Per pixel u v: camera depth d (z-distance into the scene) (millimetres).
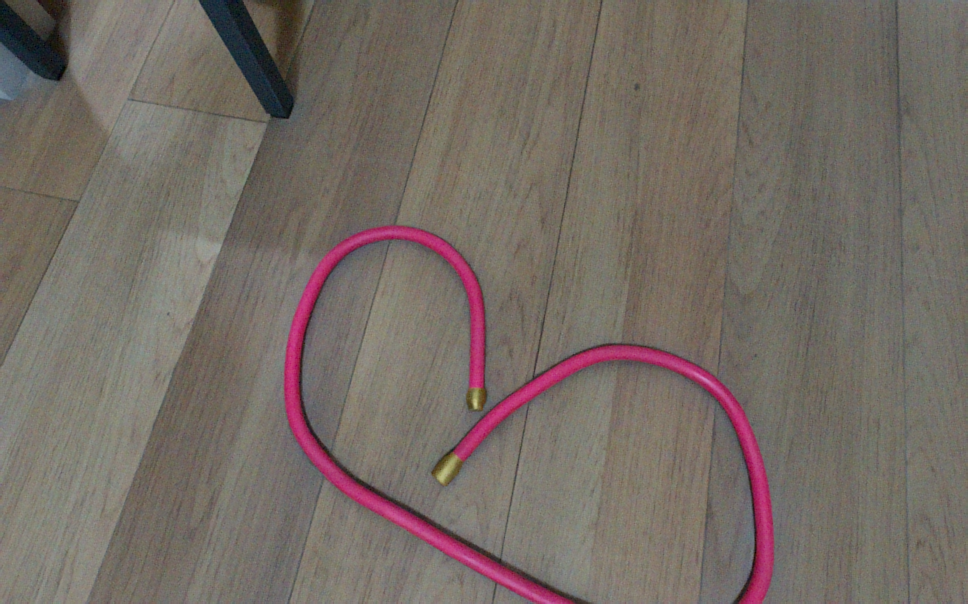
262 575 552
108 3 781
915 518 556
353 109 718
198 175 694
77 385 616
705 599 538
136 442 595
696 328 620
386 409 600
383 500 559
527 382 606
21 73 737
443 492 573
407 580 548
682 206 666
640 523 560
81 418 604
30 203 687
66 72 746
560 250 652
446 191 679
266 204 679
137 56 752
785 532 555
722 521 559
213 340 627
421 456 584
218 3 546
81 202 686
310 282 630
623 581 544
